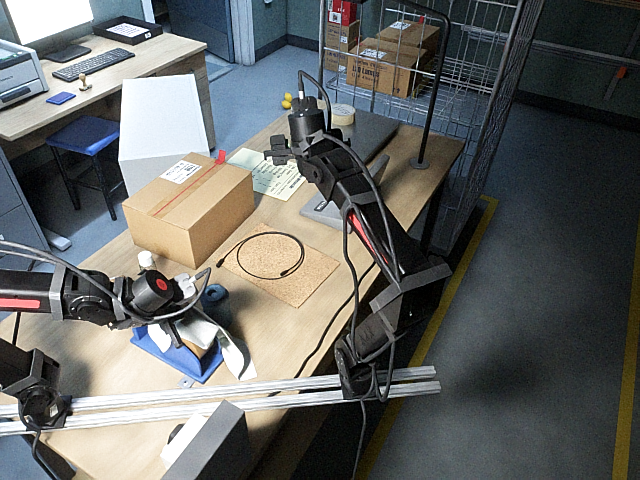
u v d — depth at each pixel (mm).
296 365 1087
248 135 3499
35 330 1133
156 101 2220
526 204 2994
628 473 1782
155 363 1078
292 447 1592
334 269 1312
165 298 803
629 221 2903
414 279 660
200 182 1342
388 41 2282
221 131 3528
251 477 1517
